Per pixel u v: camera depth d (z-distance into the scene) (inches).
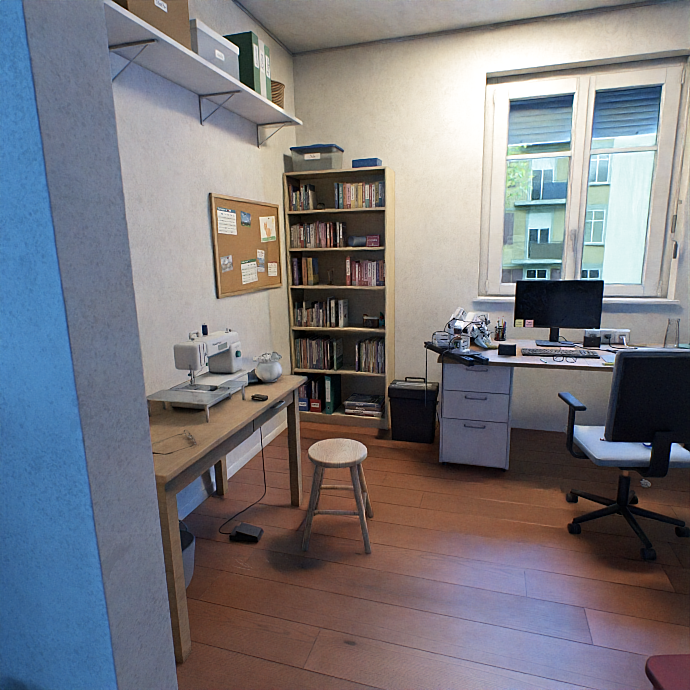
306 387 155.65
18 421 30.34
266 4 116.14
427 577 82.38
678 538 91.77
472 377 115.79
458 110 135.42
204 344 82.86
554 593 78.03
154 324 90.95
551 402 143.96
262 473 121.61
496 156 138.57
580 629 70.68
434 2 116.77
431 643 68.72
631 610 74.12
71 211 27.62
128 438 32.78
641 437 82.05
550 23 124.95
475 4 118.14
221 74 89.58
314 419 156.14
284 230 145.44
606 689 61.13
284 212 144.91
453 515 101.07
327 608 75.76
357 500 88.91
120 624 32.77
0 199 27.18
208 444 67.51
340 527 97.55
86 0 28.01
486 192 141.92
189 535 82.99
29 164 26.11
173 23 76.39
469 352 112.94
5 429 30.83
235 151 116.44
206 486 110.28
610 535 93.13
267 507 105.62
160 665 37.11
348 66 141.67
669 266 132.11
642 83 125.07
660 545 89.77
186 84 94.33
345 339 158.68
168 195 93.30
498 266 144.41
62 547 31.50
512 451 131.58
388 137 142.39
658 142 126.83
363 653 67.26
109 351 30.82
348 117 144.60
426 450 133.31
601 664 64.76
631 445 90.17
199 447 66.55
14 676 35.90
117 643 32.57
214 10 105.57
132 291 32.57
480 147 135.68
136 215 85.21
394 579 82.04
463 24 128.76
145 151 86.72
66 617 32.79
